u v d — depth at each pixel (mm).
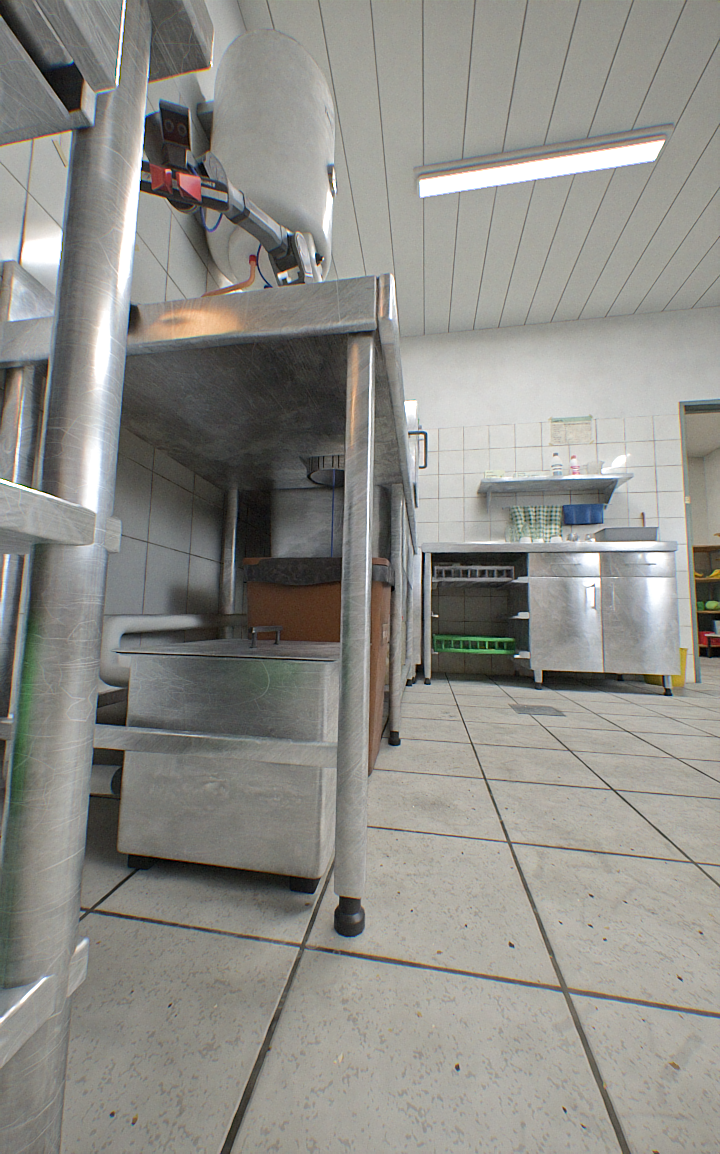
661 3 1578
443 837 748
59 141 827
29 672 234
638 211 2374
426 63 1762
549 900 584
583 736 1436
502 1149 308
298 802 587
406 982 447
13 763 230
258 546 1822
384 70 1787
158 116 631
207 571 1397
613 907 573
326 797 594
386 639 1203
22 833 225
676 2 1574
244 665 622
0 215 714
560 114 1929
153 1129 315
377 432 1000
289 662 594
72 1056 366
